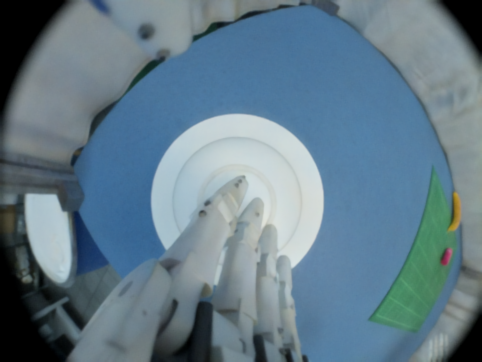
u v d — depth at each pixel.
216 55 0.187
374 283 0.188
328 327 0.174
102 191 0.156
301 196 0.168
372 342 0.181
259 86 0.189
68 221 0.181
